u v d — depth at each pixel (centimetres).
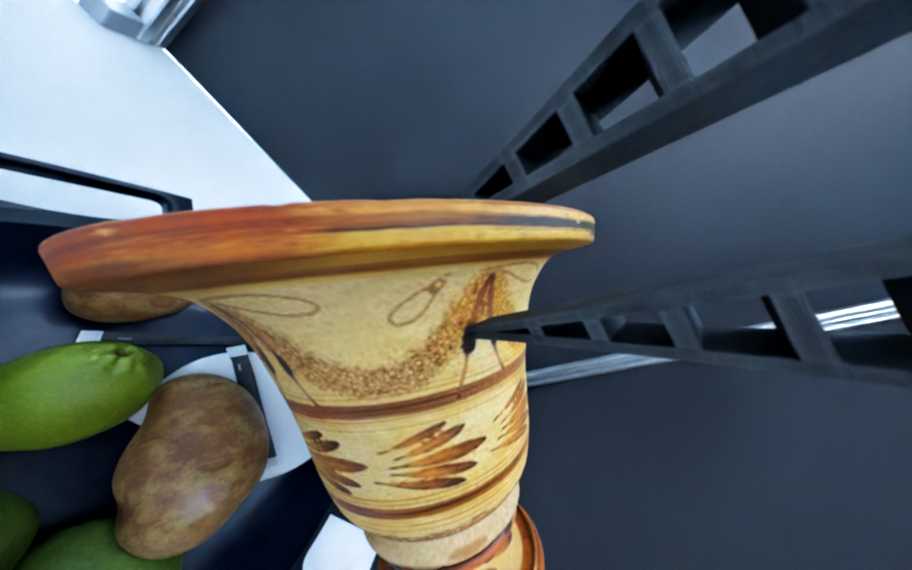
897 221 34.7
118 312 17.3
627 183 36.3
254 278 5.0
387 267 5.4
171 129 30.1
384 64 32.4
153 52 32.9
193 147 31.2
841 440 30.2
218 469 13.5
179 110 32.0
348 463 8.2
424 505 8.3
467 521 9.1
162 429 14.0
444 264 5.9
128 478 12.6
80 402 12.8
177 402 15.1
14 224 15.1
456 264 6.1
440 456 8.1
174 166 28.4
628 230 39.7
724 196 35.7
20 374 12.3
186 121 32.1
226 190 32.0
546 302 48.7
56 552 11.6
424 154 37.5
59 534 12.6
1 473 13.6
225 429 14.9
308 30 31.6
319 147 38.7
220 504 12.9
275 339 7.0
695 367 46.0
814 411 33.6
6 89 20.8
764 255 39.2
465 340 7.7
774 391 37.6
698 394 41.6
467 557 9.9
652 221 38.6
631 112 32.0
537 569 12.2
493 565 11.9
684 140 32.8
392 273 5.7
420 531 8.7
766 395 37.5
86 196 21.6
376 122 36.0
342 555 24.1
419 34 30.5
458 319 7.3
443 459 8.2
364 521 8.9
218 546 18.0
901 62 27.0
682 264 41.5
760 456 31.9
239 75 35.0
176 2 30.1
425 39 30.7
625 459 37.7
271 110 36.8
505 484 9.7
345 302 6.1
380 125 36.2
